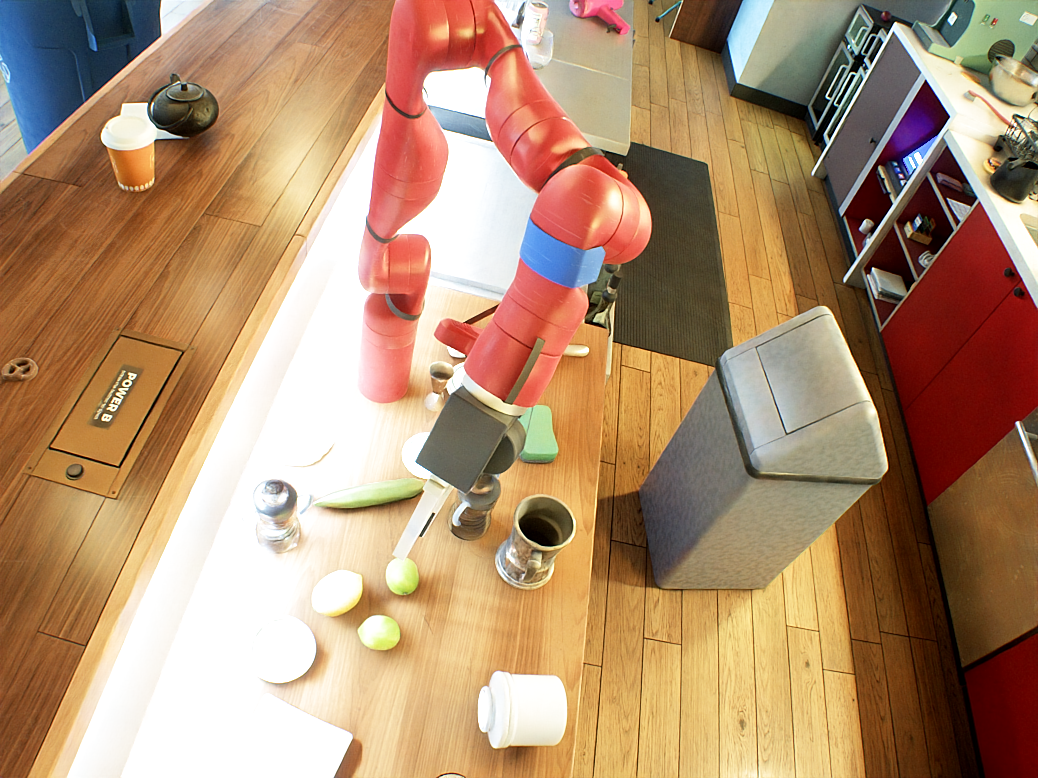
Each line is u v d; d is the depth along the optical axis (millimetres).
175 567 912
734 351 1791
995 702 1835
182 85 1145
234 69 1383
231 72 1373
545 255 593
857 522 2416
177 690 920
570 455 1317
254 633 976
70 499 761
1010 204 2357
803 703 1953
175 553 901
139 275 988
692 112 4092
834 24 3930
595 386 1436
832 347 1623
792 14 3931
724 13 4592
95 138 1162
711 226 3348
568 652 1081
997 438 2110
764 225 3474
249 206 1127
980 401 2230
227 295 1000
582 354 1442
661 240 3183
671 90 4223
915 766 1888
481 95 1871
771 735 1875
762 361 1725
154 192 1104
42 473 770
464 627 1072
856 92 3566
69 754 623
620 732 1806
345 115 1347
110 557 732
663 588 2084
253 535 1089
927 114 3036
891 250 3124
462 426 636
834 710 1956
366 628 997
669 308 2895
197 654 957
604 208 569
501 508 1217
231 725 909
